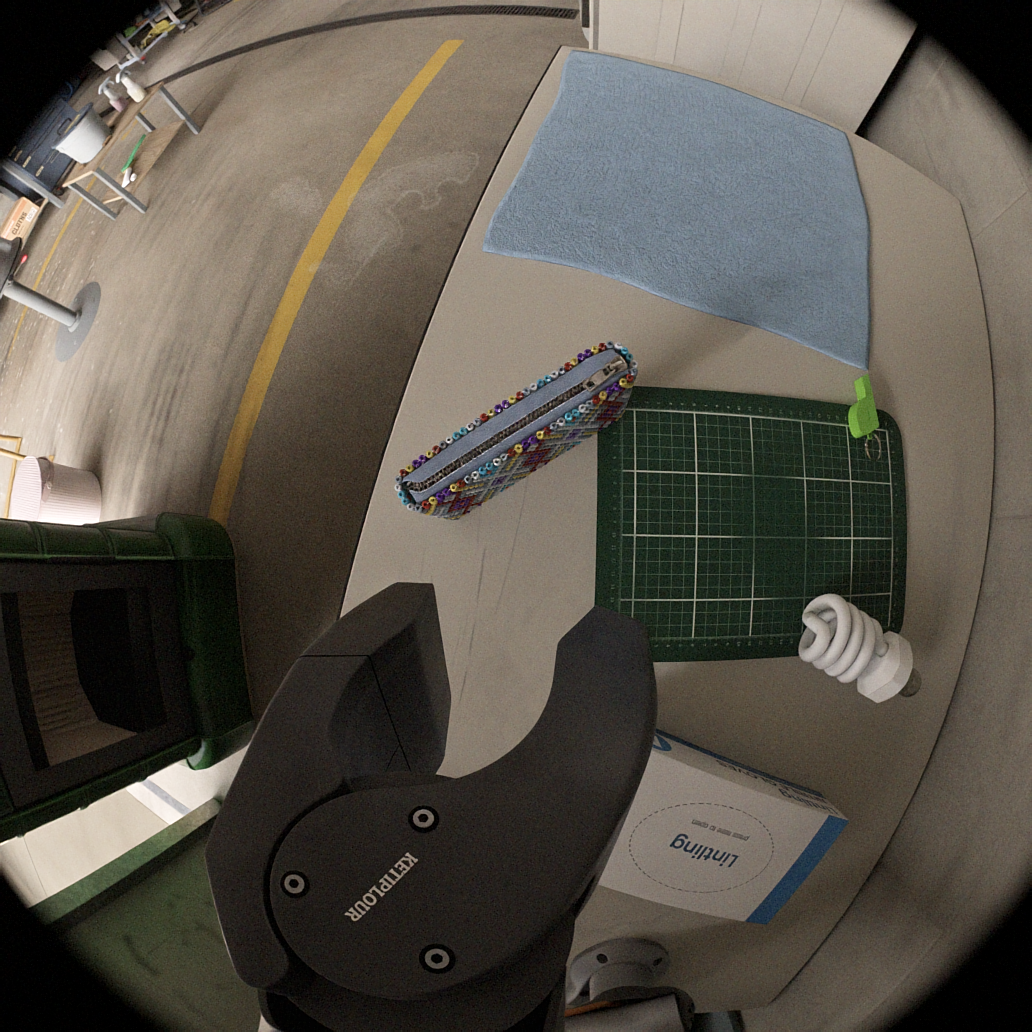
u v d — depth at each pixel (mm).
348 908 57
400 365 1306
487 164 1340
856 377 372
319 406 1317
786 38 456
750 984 328
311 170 1401
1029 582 271
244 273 1384
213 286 1394
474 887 63
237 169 1446
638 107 404
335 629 122
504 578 385
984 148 268
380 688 119
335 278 1347
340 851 67
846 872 334
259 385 1341
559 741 90
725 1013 367
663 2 481
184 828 1034
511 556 385
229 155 1463
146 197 1505
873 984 203
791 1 353
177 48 1764
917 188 376
